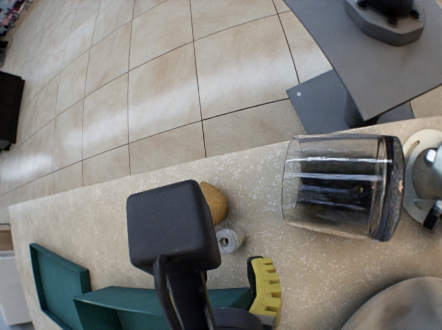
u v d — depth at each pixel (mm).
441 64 274
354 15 324
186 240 66
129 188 353
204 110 1350
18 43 3489
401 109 921
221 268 289
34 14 3347
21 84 2642
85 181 1745
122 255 355
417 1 248
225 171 294
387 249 214
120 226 358
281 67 1187
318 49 1109
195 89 1383
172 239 66
